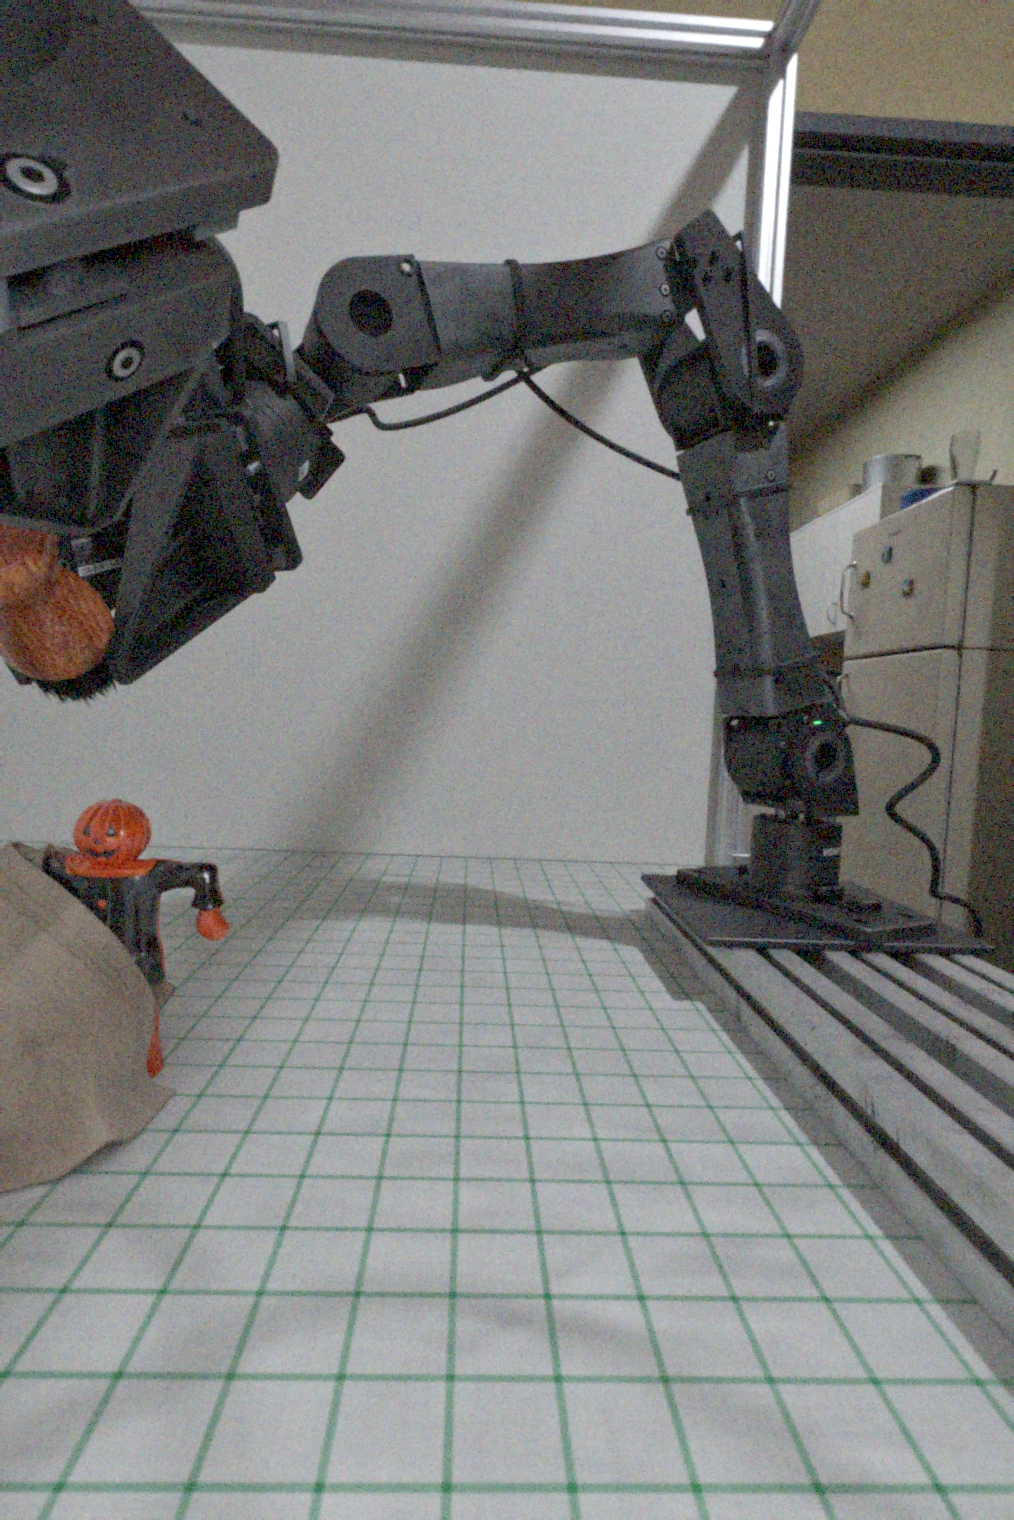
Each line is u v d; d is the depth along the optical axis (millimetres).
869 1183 311
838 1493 185
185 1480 181
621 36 868
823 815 539
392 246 902
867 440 4162
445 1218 278
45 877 356
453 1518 175
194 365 145
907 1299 249
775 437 512
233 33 879
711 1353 224
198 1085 366
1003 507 2168
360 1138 327
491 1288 246
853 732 2684
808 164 1556
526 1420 200
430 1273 251
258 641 927
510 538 930
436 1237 268
